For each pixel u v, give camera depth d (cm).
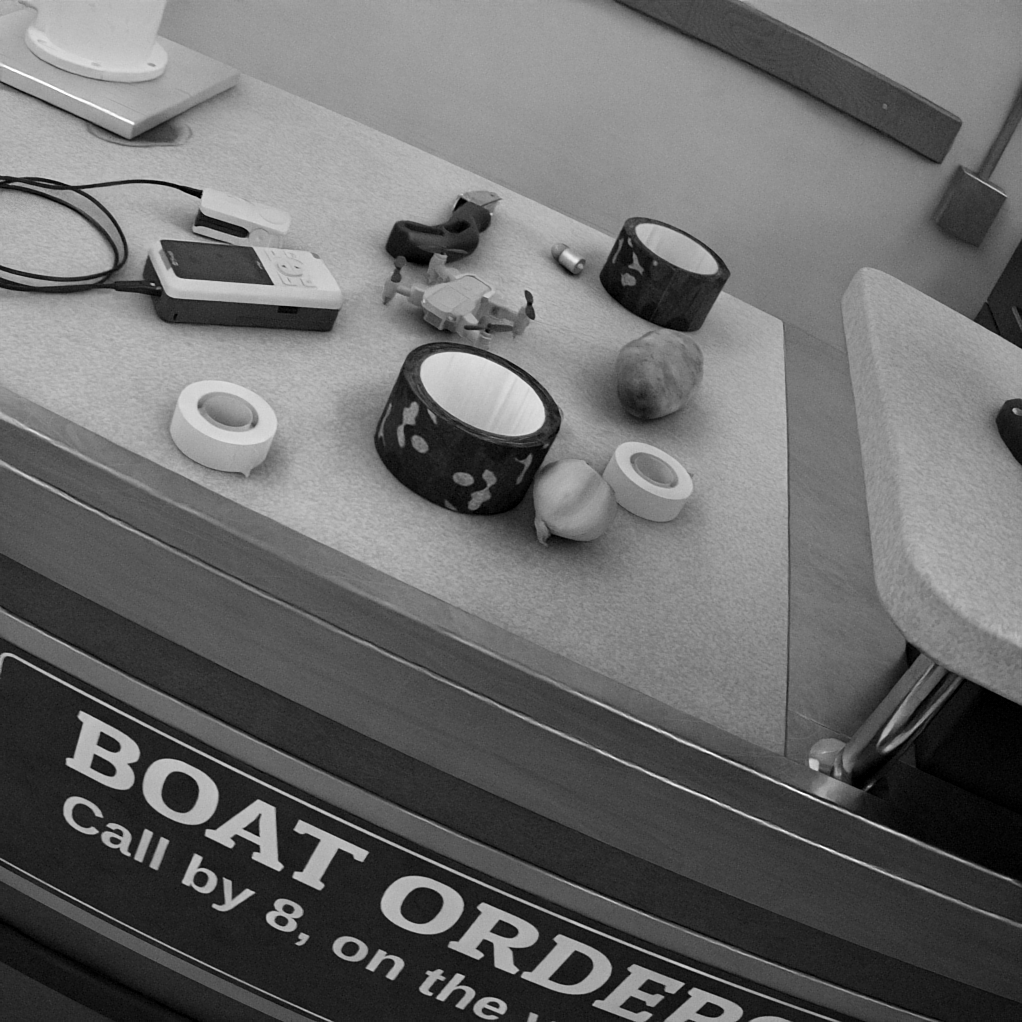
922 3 197.8
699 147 224.3
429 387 74.2
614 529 73.4
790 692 66.2
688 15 210.1
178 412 65.4
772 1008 64.4
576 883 63.6
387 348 81.4
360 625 58.6
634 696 57.9
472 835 64.0
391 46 232.4
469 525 68.9
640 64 220.1
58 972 82.2
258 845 69.0
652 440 83.5
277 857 69.1
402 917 68.6
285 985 75.7
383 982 72.5
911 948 59.1
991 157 204.8
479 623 58.5
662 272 96.4
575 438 80.3
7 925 82.8
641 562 71.6
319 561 58.3
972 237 210.5
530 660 57.6
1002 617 37.1
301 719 63.4
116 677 65.6
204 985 79.2
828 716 65.6
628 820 59.9
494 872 64.6
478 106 233.3
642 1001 66.9
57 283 74.6
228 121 103.1
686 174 227.6
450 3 225.0
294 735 64.1
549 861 63.4
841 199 220.3
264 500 64.7
